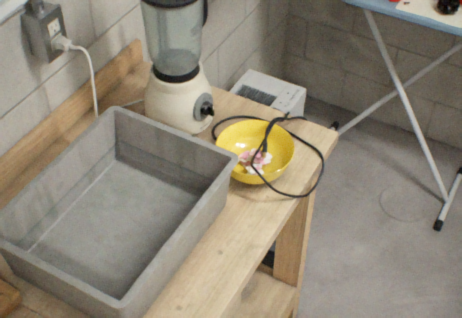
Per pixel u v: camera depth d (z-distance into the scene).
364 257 2.405
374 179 2.679
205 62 2.251
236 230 1.410
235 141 1.564
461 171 2.672
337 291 2.303
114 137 1.497
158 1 1.341
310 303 2.268
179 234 1.214
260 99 2.348
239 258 1.358
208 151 1.382
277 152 1.551
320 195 2.618
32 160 1.548
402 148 2.806
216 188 1.294
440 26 1.934
